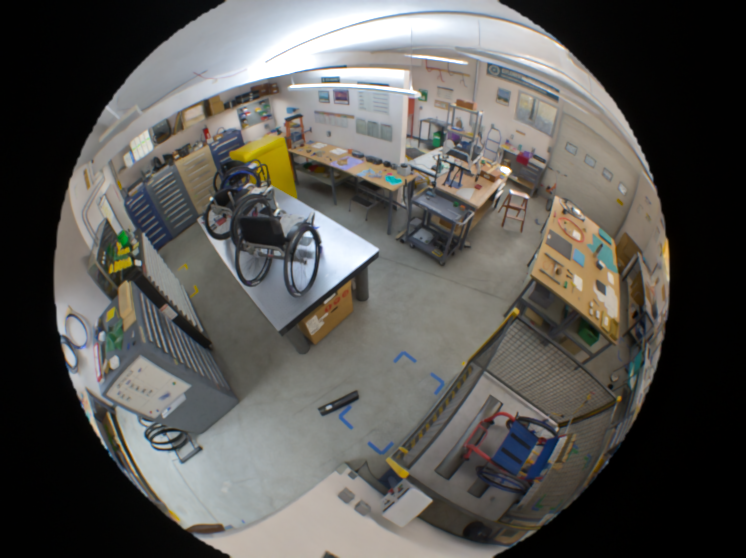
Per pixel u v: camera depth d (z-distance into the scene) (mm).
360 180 4309
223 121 3987
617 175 2571
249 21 693
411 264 3353
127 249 1490
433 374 2380
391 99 2721
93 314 1311
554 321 2199
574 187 3850
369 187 3788
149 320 1324
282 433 2009
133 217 3012
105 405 1500
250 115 4377
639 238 2641
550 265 2166
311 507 527
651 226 1998
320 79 3200
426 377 2367
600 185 3184
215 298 3070
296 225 1711
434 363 2460
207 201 4265
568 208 2936
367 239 3691
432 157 3661
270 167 3652
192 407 1606
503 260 3366
